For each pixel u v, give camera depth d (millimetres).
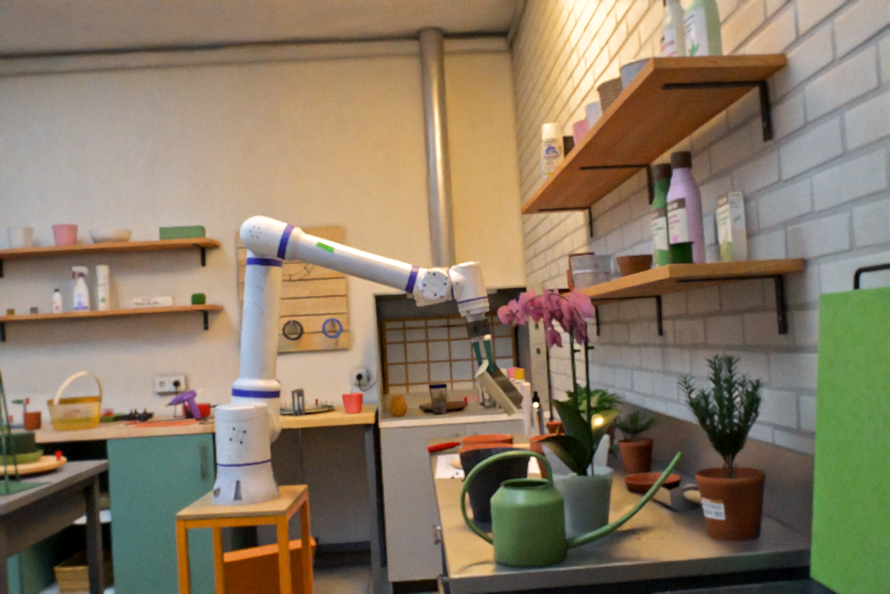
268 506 2357
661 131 1883
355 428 4675
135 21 4299
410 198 4754
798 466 1432
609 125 1801
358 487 4660
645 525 1562
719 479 1409
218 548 2645
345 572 4505
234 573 3417
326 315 4669
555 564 1341
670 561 1325
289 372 4673
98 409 4083
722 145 1759
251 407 2443
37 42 4487
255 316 2653
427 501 4035
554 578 1315
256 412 2451
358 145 4755
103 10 4130
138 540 3892
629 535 1497
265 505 2374
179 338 4653
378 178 4751
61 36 4428
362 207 4739
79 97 4692
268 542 4621
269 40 4704
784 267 1409
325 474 4655
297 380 4673
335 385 4682
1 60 4681
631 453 2119
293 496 2493
